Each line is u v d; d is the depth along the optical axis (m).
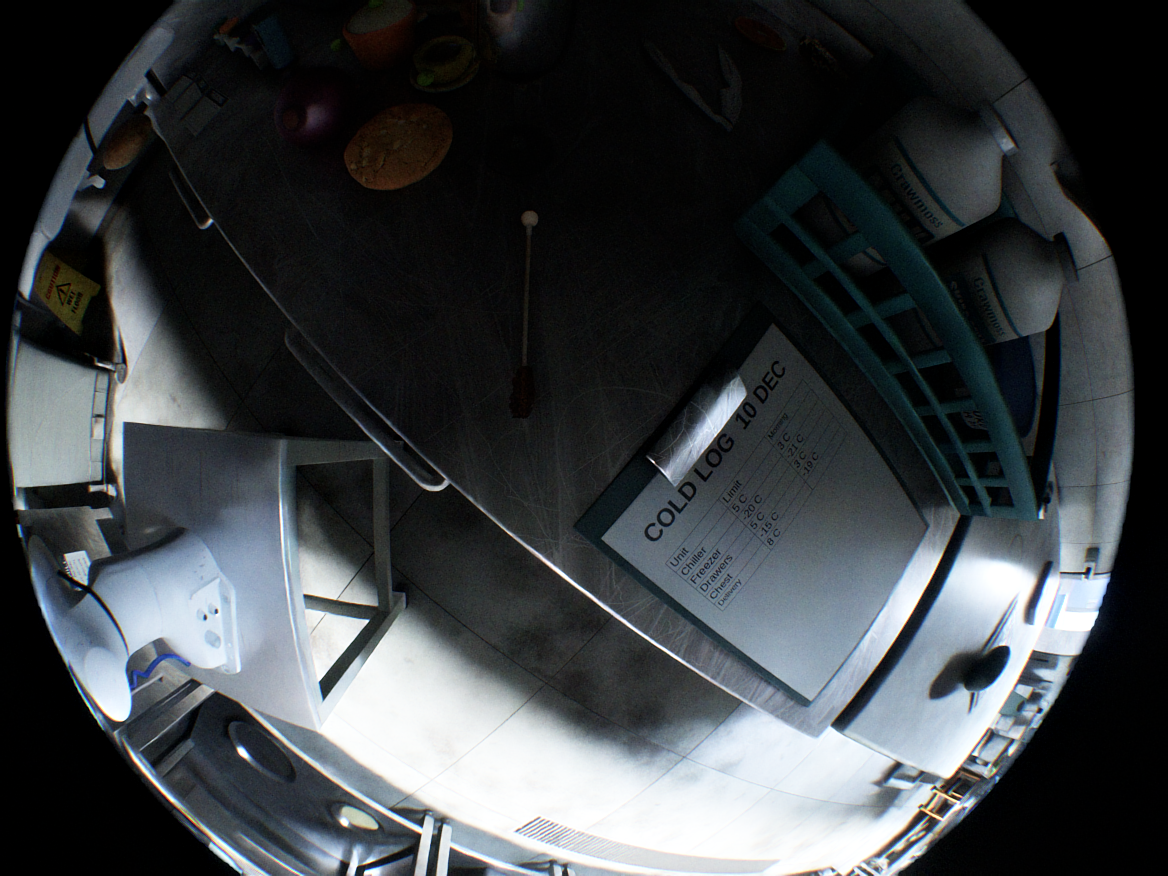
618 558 0.302
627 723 1.114
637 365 0.318
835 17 0.327
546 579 1.127
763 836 1.113
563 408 0.310
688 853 1.075
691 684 1.144
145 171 1.025
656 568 0.303
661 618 0.306
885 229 0.201
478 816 1.023
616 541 0.301
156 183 1.039
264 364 1.080
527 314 0.304
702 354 0.324
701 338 0.325
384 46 0.273
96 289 0.937
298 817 0.773
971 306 0.222
